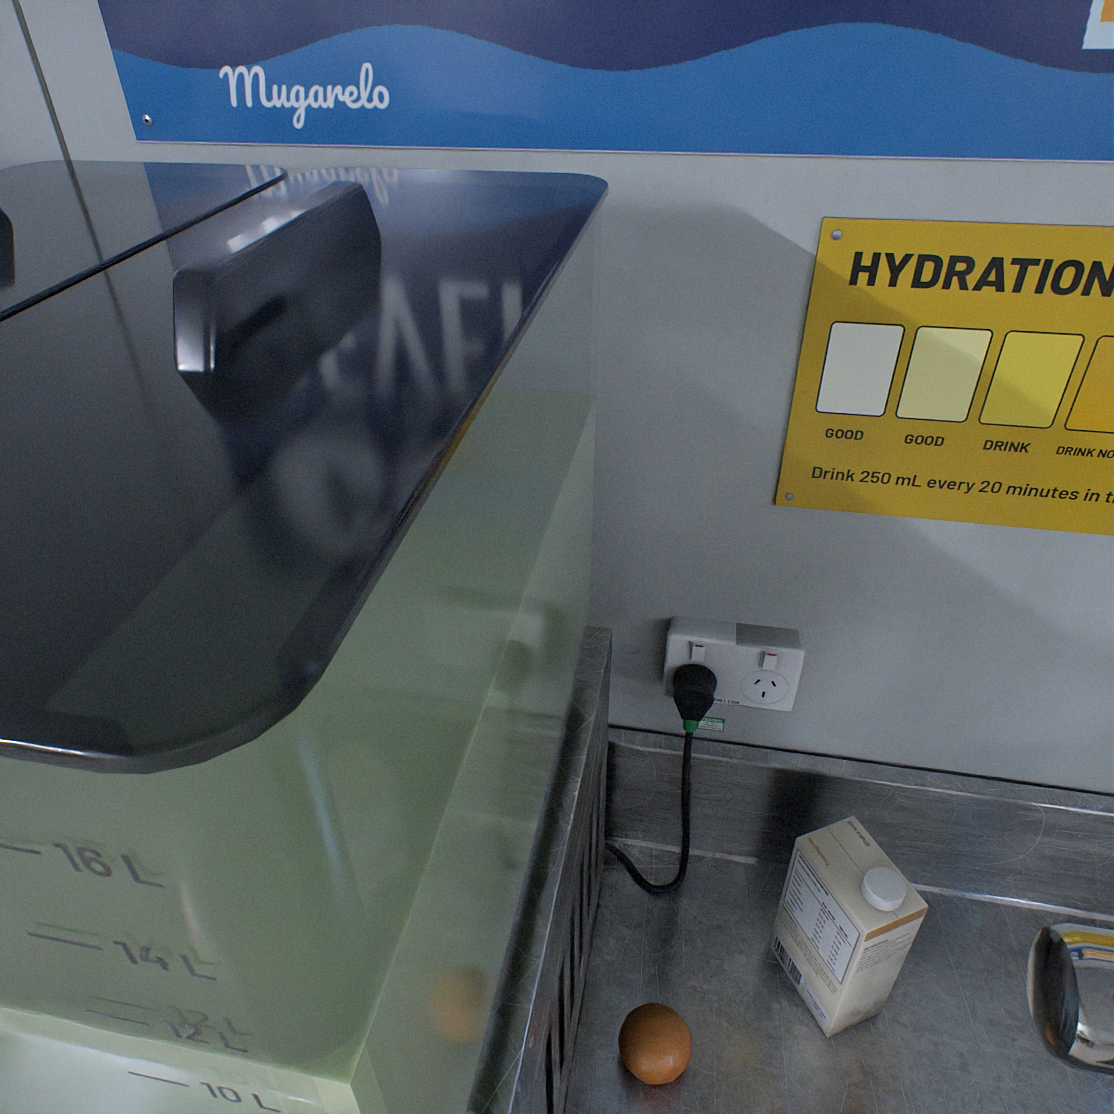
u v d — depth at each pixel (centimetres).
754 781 79.9
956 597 66.6
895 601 68.0
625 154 52.4
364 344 37.5
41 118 58.3
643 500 67.1
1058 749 73.7
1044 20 44.1
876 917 63.7
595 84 49.9
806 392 58.7
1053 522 60.8
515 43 49.5
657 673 77.8
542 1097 51.4
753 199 52.5
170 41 53.2
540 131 52.0
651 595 72.6
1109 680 68.4
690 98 49.4
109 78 55.9
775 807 81.5
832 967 68.7
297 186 57.7
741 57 47.7
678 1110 68.4
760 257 54.4
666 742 80.7
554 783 54.1
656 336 58.9
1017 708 71.9
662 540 69.0
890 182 50.4
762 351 58.0
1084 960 34.8
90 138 58.6
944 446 59.1
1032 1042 72.2
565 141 52.1
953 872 81.9
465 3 48.8
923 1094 69.0
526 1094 43.9
